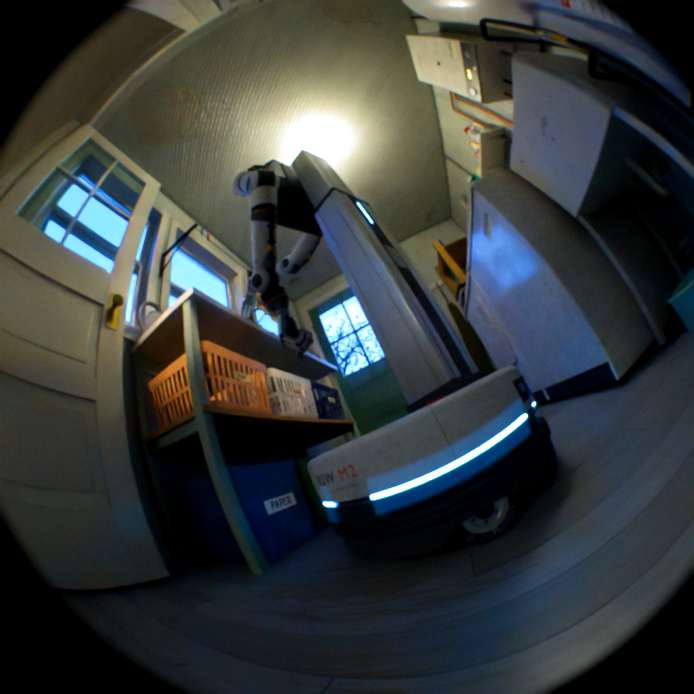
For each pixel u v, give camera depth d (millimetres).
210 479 593
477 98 902
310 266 2953
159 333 818
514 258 889
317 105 1383
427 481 321
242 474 618
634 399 370
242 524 484
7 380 160
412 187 2466
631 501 136
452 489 337
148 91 672
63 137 328
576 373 765
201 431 586
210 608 212
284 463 838
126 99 608
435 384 482
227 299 2060
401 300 543
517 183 817
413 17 772
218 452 577
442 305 2778
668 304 480
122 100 593
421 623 147
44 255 347
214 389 720
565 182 572
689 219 334
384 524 318
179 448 832
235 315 969
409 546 297
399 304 546
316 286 3307
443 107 1563
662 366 351
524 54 310
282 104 1276
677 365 275
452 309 2677
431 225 3114
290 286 3099
